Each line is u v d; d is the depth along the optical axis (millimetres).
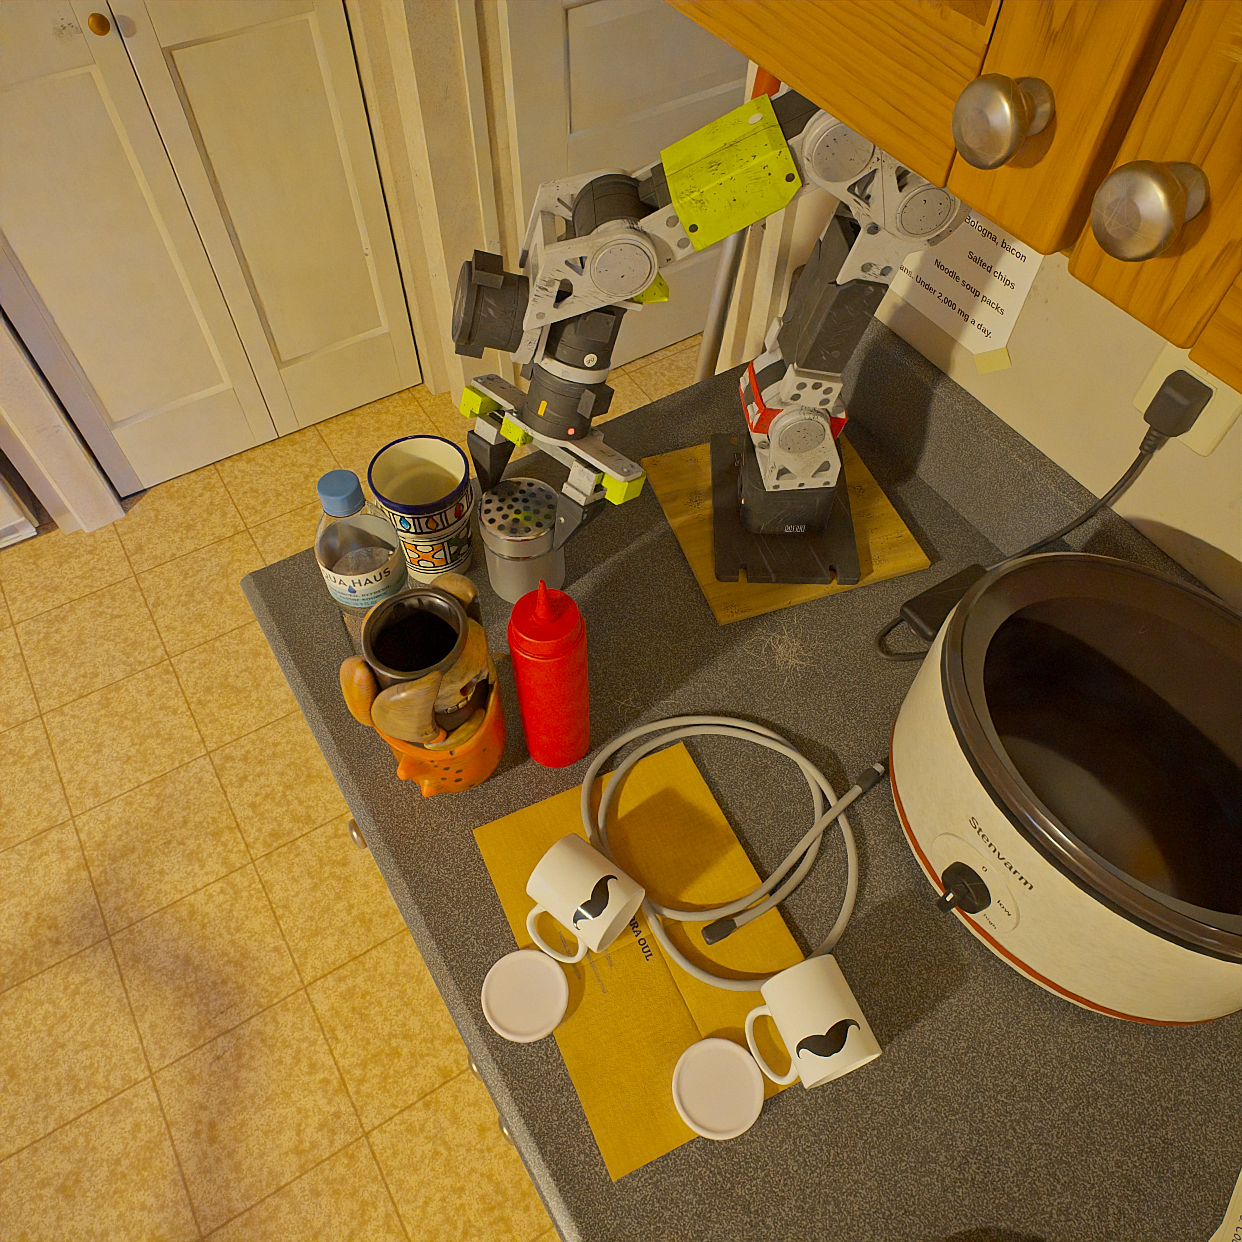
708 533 867
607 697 776
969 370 833
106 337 1845
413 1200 1352
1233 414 637
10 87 1477
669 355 2420
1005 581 646
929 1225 566
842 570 831
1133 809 664
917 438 900
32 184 1593
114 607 1953
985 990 644
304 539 2061
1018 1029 630
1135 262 317
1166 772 681
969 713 574
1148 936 517
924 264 823
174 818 1686
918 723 641
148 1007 1501
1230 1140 592
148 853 1648
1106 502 731
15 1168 1373
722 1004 634
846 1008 584
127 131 1603
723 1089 598
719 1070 604
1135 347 684
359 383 2236
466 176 1813
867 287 654
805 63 407
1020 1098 606
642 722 763
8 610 1948
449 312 2042
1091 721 705
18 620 1934
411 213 1943
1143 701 692
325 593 836
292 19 1620
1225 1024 632
